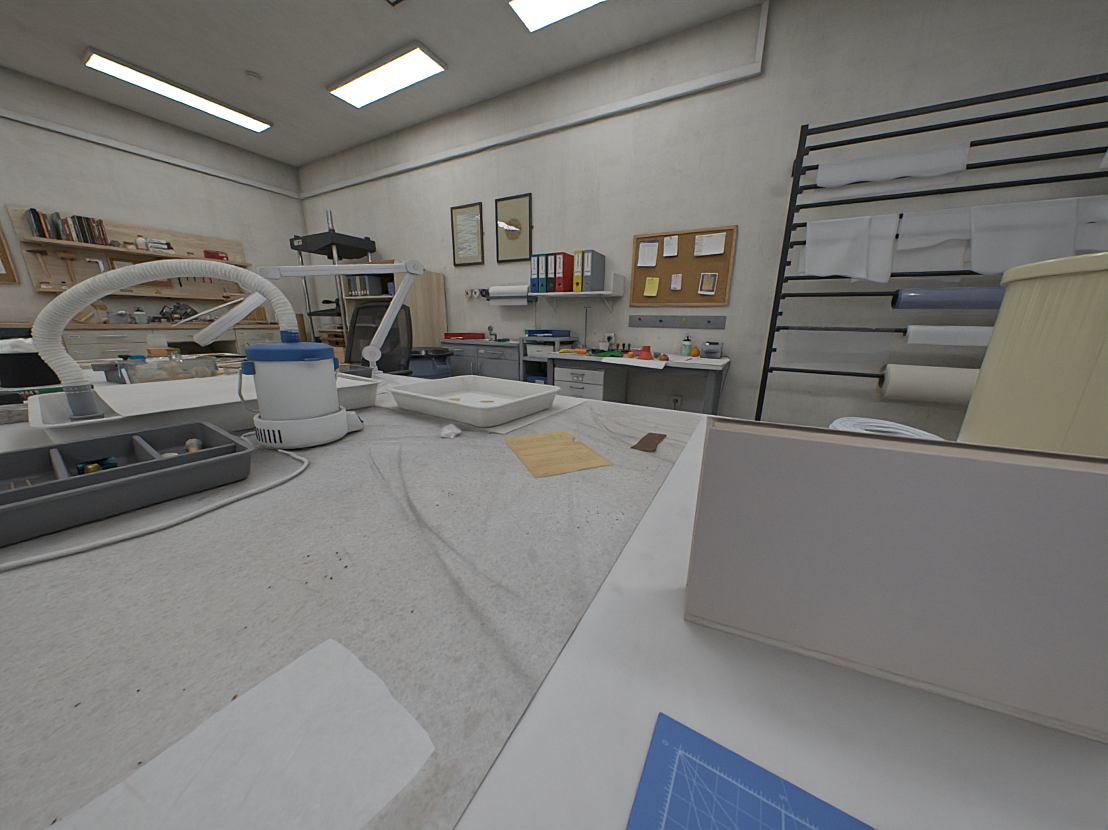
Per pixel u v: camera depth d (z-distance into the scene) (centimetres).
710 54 235.4
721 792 17.2
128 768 17.7
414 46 254.5
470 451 62.7
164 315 360.5
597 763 18.5
